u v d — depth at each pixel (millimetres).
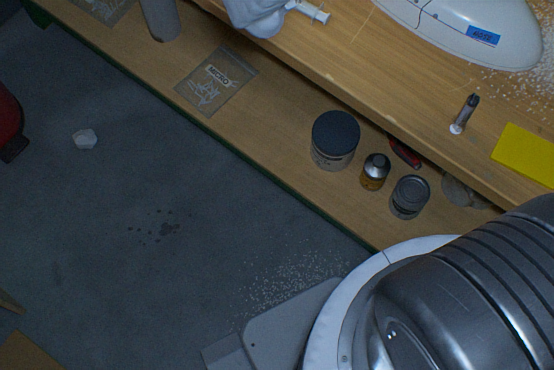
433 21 984
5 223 1803
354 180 1640
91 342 1687
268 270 1758
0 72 1978
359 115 1706
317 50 1010
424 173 1647
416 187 1529
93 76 1974
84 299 1728
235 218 1811
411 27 1017
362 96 981
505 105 976
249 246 1782
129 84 1965
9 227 1799
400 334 383
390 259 601
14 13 2051
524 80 992
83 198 1831
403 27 1026
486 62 991
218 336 1694
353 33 1022
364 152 1668
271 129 1691
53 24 2042
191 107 1713
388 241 1582
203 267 1760
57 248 1778
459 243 392
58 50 2007
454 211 1611
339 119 1562
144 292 1735
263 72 1752
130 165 1868
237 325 1704
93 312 1715
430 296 354
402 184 1533
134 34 1795
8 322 1705
